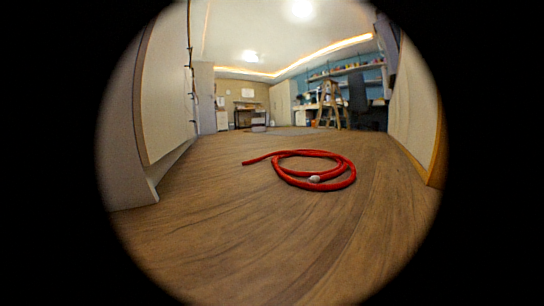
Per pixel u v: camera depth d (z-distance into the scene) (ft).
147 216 0.314
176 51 0.749
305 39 6.319
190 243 0.269
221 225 0.391
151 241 0.201
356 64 6.329
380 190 0.479
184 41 0.960
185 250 0.232
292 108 13.584
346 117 6.274
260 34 5.827
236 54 8.296
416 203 0.251
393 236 0.190
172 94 0.900
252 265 0.229
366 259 0.169
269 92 16.714
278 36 6.152
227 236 0.338
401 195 0.363
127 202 0.292
